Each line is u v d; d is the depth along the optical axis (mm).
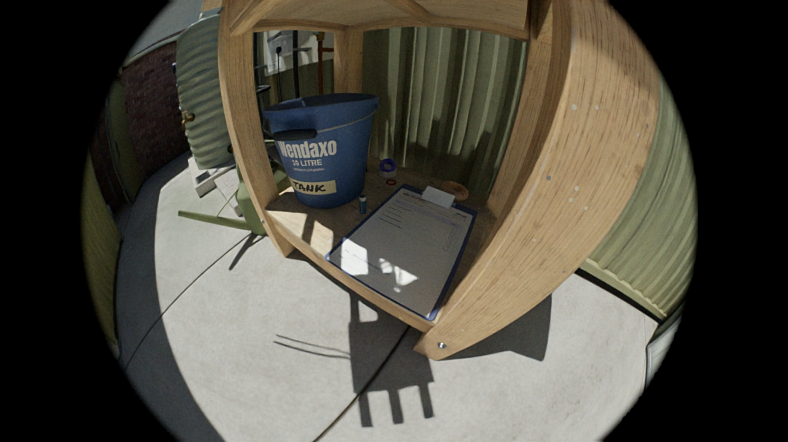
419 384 335
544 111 90
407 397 309
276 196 479
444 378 344
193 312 357
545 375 288
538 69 230
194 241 582
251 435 140
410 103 659
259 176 406
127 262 313
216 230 652
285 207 463
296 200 487
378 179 584
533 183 89
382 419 262
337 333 429
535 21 153
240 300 447
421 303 288
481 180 685
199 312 367
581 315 406
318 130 294
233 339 347
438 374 353
